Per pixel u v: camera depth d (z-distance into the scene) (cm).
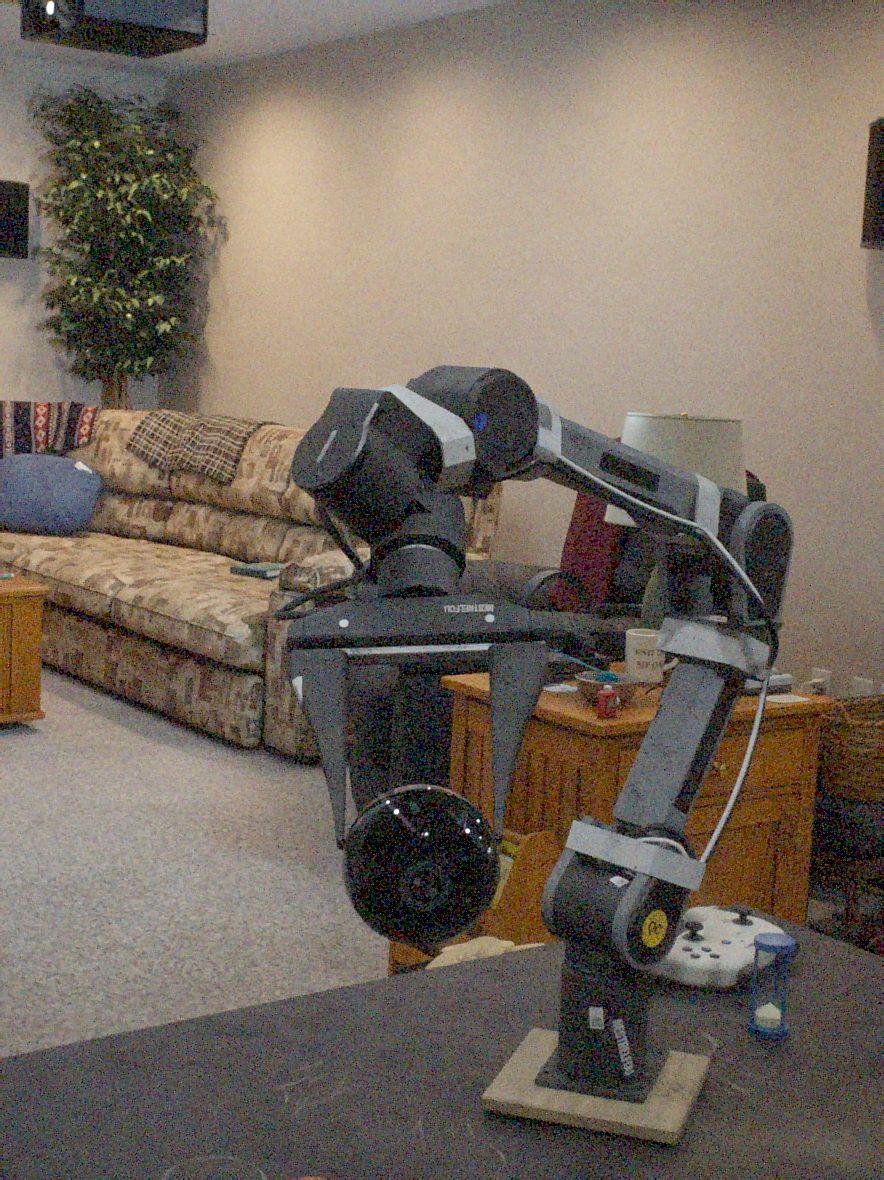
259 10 637.6
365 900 91.6
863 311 478.8
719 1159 118.3
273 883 410.5
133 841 439.5
